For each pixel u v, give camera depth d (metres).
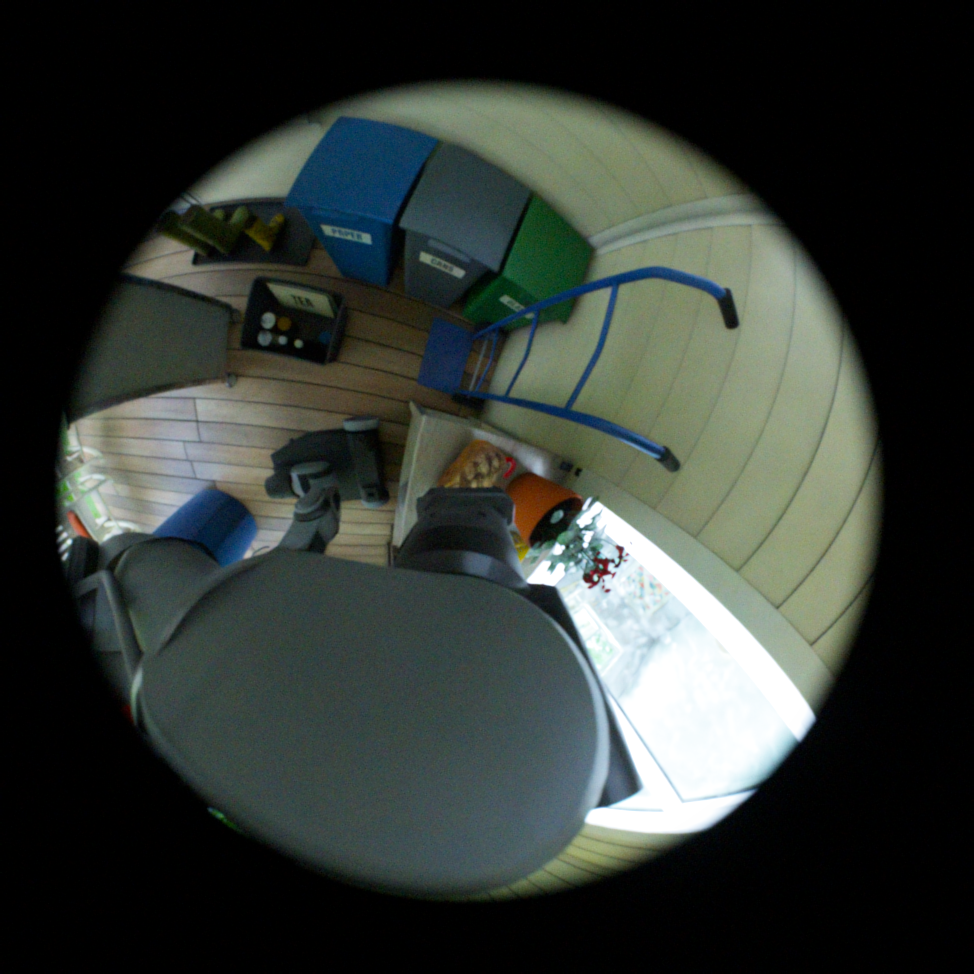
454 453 0.401
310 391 0.784
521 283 0.428
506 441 0.433
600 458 0.492
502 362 1.024
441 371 0.990
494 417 1.067
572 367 0.584
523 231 0.317
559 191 0.206
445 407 1.129
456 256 0.341
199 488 0.674
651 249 0.226
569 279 0.445
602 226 0.280
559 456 0.532
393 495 1.345
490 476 0.357
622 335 0.400
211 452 0.643
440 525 0.103
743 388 0.162
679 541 0.289
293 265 0.400
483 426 1.006
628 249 0.289
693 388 0.260
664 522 0.324
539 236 0.333
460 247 0.323
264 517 1.007
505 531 0.121
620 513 0.426
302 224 0.282
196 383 0.326
